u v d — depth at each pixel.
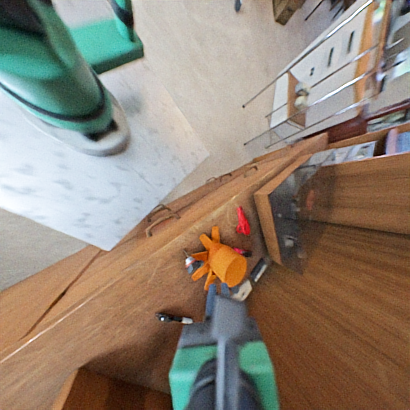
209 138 1.049
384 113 1.314
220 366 0.056
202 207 0.375
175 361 0.080
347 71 0.964
